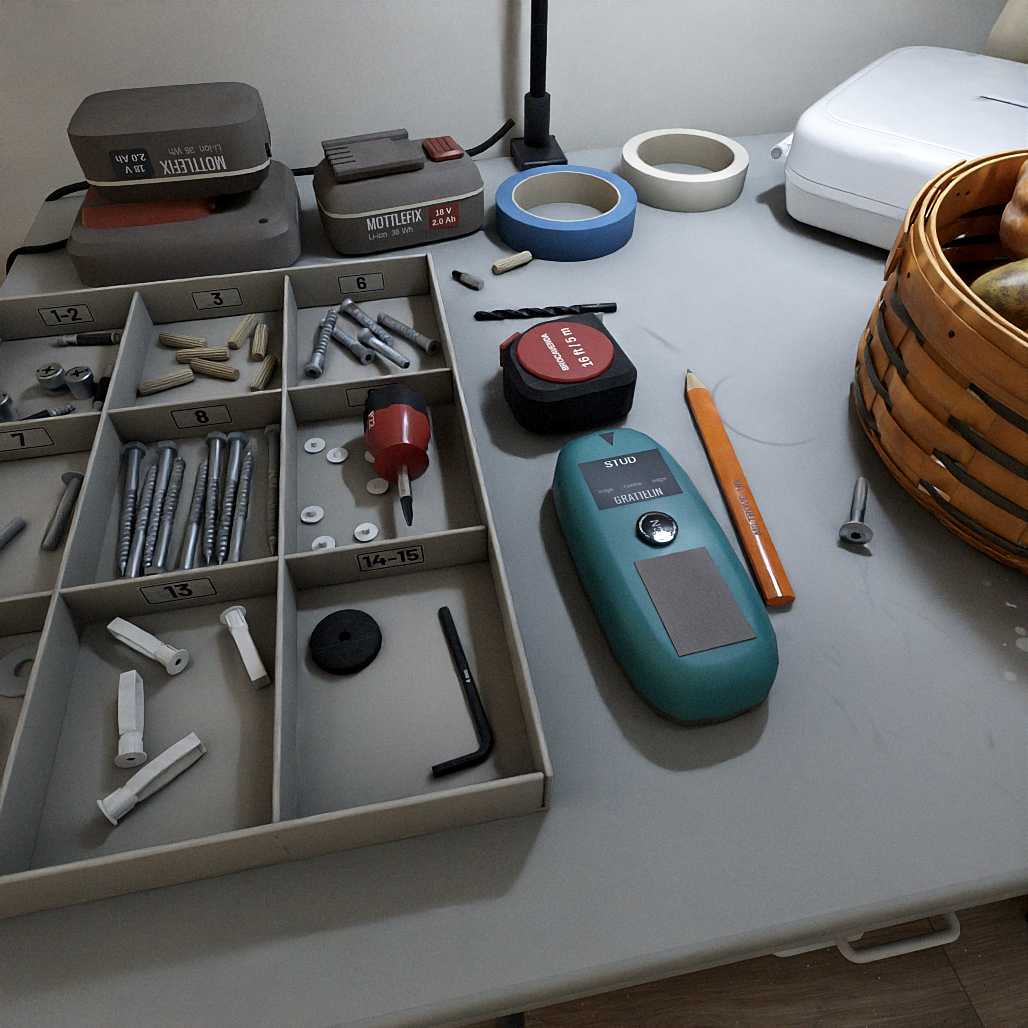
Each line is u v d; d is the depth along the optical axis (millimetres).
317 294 467
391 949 235
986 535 317
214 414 383
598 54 607
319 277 459
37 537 347
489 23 575
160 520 353
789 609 320
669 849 254
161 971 231
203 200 488
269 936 238
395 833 251
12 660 300
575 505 327
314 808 262
